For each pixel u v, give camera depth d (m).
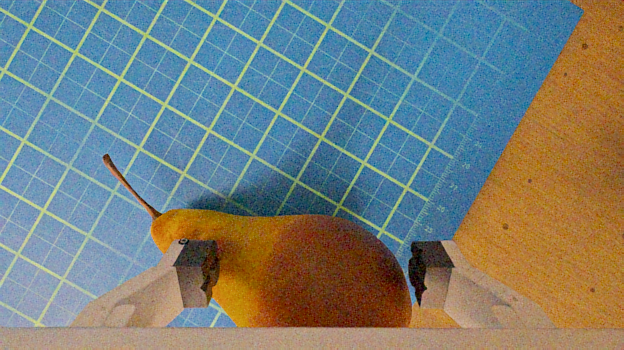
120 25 0.168
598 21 0.178
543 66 0.174
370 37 0.171
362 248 0.118
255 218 0.143
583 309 0.180
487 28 0.173
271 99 0.170
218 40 0.169
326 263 0.110
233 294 0.124
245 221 0.141
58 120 0.168
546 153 0.178
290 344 0.071
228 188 0.170
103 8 0.167
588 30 0.178
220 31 0.169
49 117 0.167
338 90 0.171
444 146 0.173
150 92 0.169
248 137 0.170
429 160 0.173
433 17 0.172
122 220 0.169
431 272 0.109
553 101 0.178
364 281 0.109
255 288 0.114
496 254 0.178
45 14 0.167
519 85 0.174
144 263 0.170
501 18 0.173
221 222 0.142
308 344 0.072
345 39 0.171
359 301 0.106
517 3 0.173
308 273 0.109
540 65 0.174
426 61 0.172
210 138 0.170
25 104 0.167
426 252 0.115
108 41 0.168
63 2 0.167
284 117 0.171
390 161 0.173
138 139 0.169
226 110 0.170
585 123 0.178
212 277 0.122
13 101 0.167
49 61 0.167
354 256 0.113
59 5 0.167
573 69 0.178
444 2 0.172
